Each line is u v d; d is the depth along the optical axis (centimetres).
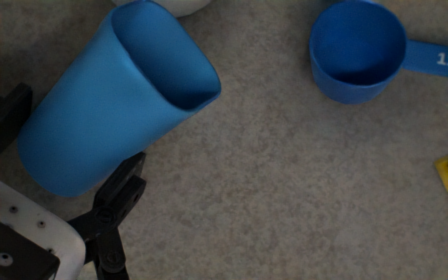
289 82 64.4
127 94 43.5
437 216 61.0
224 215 61.3
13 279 31.6
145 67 49.3
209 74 47.9
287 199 61.6
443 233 60.6
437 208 61.2
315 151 62.7
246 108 63.8
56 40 65.8
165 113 43.3
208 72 47.9
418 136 62.9
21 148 48.2
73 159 46.6
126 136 44.8
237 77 64.6
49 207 61.7
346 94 61.1
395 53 62.4
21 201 42.3
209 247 60.6
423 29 65.6
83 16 66.4
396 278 59.7
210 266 60.1
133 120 44.0
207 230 61.0
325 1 66.5
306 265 60.1
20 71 65.1
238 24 66.0
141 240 60.8
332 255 60.3
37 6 66.8
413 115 63.4
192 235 60.9
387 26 62.3
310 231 60.8
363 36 64.7
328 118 63.5
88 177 47.6
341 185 61.8
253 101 64.0
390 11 61.2
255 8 66.4
